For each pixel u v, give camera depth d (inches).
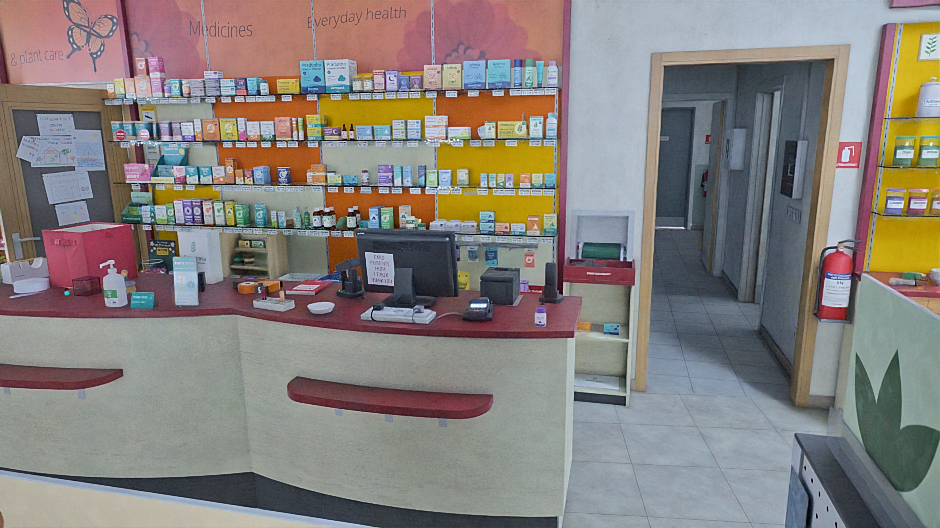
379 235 99.06
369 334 93.31
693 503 112.00
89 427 106.55
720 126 276.12
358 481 99.68
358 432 97.66
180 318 102.24
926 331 18.41
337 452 99.82
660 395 157.67
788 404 151.95
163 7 170.80
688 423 142.50
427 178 152.99
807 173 161.84
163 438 106.60
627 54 143.80
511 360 90.49
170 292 112.08
